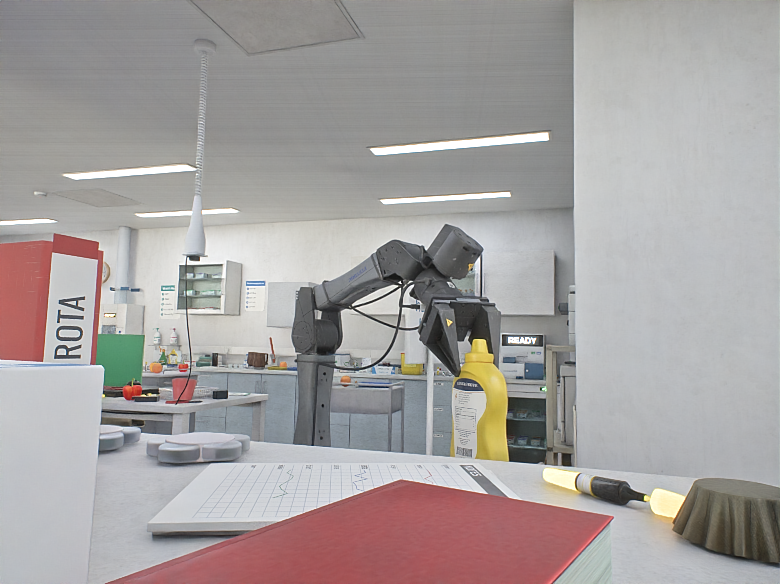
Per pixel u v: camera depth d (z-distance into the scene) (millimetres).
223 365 6507
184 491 460
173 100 3415
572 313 2669
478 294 5637
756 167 2098
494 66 2916
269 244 6779
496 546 250
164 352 6476
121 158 4527
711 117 2160
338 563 227
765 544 366
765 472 1999
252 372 5982
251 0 2400
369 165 4550
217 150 4279
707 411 2068
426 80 3082
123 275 7140
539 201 5558
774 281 2046
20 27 2672
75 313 522
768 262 2057
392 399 4149
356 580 211
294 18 2523
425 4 2404
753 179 2097
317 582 209
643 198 2202
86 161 4628
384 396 4068
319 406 1082
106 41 2768
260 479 504
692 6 2219
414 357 1926
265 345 6664
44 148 4341
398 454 694
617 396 2162
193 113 3600
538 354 5352
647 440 2117
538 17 2484
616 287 2200
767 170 2087
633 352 2160
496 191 5223
